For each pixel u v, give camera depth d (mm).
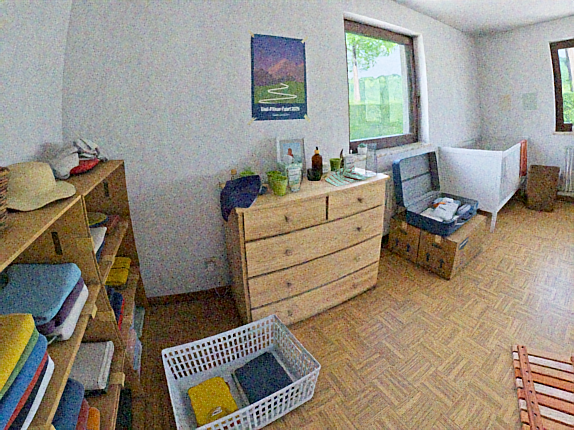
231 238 1206
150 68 1283
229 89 1483
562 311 640
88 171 862
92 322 528
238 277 1110
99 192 1097
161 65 1311
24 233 307
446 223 1378
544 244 1252
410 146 2225
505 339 655
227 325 1084
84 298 466
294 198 1118
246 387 636
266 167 1564
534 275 991
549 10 1745
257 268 1020
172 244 1274
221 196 1194
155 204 1254
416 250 1584
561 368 391
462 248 1322
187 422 468
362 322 1069
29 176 453
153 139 1276
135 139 1231
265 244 1045
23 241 281
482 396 444
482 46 2982
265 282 1033
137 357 700
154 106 1287
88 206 1060
